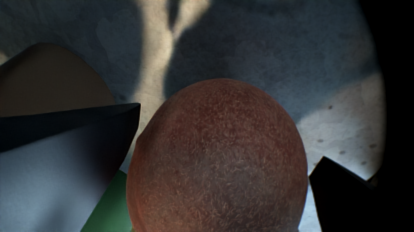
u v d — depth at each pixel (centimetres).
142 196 6.2
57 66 9.8
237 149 5.2
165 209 5.5
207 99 6.2
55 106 8.8
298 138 6.2
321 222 5.8
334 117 8.4
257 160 5.1
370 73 6.4
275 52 7.3
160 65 9.6
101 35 9.4
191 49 8.4
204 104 6.1
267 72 8.0
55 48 10.5
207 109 6.0
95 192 5.4
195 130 5.7
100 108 5.4
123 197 19.8
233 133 5.4
